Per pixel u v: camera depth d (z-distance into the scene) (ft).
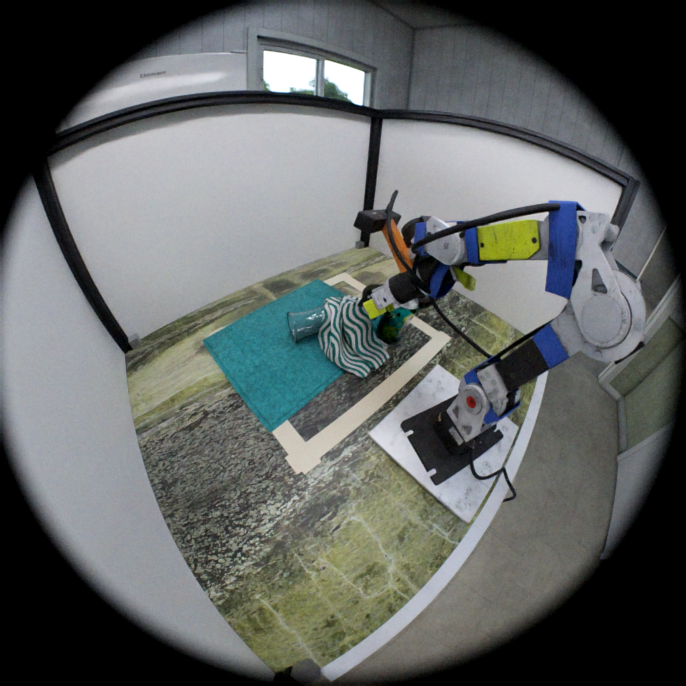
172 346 1.629
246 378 1.451
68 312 0.769
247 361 1.553
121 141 0.723
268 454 1.125
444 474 1.004
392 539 0.828
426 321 1.963
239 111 1.130
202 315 1.913
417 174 1.990
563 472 2.928
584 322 0.382
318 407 1.350
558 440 3.480
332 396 1.409
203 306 2.007
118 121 0.582
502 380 0.744
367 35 2.704
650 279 3.342
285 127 1.450
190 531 0.762
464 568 2.102
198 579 0.587
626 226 3.736
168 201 1.254
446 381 1.469
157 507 0.792
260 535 0.817
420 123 1.600
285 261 2.405
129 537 0.449
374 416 1.319
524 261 1.621
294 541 0.814
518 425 1.235
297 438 1.203
